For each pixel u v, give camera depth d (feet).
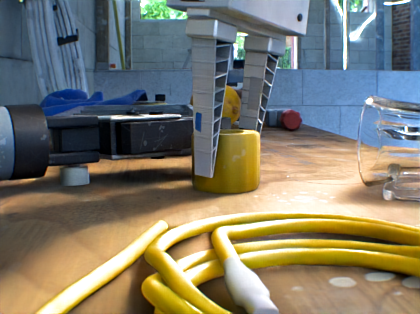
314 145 2.233
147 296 0.584
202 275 0.701
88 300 0.667
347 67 21.390
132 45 27.881
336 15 28.732
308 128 2.996
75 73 5.179
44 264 0.797
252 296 0.594
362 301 0.657
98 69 10.260
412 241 0.842
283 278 0.744
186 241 0.921
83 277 0.679
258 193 1.305
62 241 0.916
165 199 1.245
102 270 0.710
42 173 1.330
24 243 0.900
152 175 1.555
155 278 0.633
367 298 0.666
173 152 1.454
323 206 1.165
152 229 0.889
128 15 20.323
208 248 0.882
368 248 0.792
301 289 0.703
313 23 28.665
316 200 1.224
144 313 0.631
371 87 10.481
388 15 29.010
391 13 29.018
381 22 18.632
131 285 0.720
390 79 10.498
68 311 0.622
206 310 0.570
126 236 0.950
